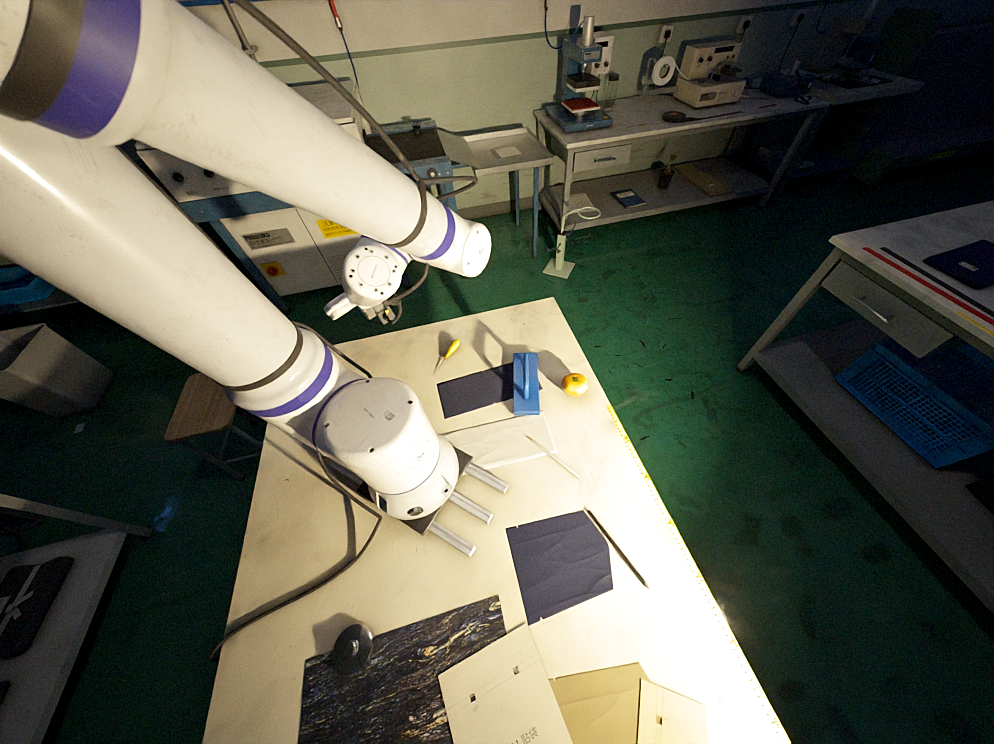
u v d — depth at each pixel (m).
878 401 1.505
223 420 1.357
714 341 2.098
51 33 0.169
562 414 0.875
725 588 1.325
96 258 0.304
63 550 1.381
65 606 1.262
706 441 1.700
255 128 0.266
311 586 0.664
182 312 0.371
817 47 2.782
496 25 2.164
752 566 1.368
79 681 1.237
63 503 1.640
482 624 0.616
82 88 0.189
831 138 3.228
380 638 0.610
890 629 1.234
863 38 2.695
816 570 1.351
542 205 3.192
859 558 1.371
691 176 2.991
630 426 1.767
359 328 2.293
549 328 1.064
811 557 1.378
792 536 1.428
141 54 0.195
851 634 1.230
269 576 0.677
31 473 1.742
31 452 1.816
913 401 1.387
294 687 0.575
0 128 0.240
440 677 0.573
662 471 1.616
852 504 1.495
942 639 1.212
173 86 0.220
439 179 0.488
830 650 1.205
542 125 2.511
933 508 1.293
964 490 1.328
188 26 0.223
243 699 0.569
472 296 2.449
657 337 2.137
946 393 1.279
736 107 2.408
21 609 1.226
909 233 1.293
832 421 1.526
